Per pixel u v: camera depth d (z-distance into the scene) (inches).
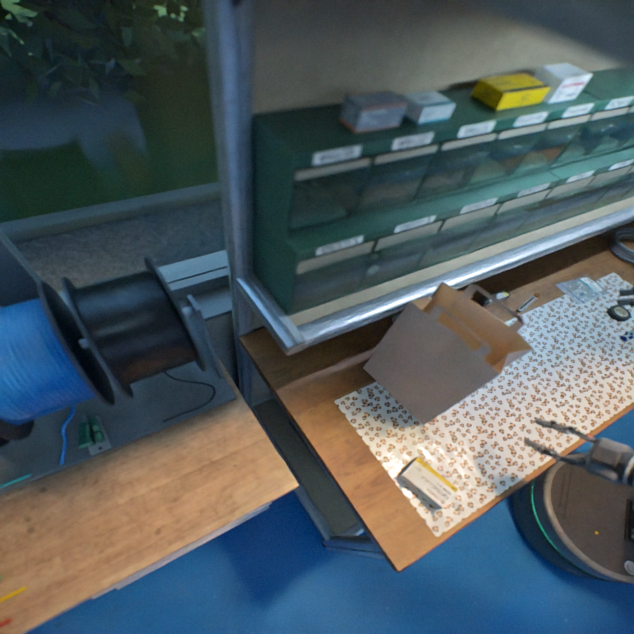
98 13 99.15
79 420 34.00
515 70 28.00
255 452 34.62
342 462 35.01
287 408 37.51
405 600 57.65
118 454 33.13
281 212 23.20
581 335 47.84
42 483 31.13
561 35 6.83
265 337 42.11
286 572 57.97
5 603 26.51
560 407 41.23
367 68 22.13
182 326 29.42
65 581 27.60
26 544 28.62
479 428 38.63
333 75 21.48
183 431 34.97
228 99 19.37
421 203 28.49
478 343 32.46
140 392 36.21
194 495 31.93
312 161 19.92
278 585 56.89
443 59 24.13
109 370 25.35
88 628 51.57
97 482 31.65
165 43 102.37
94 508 30.52
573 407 41.43
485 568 61.46
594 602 60.44
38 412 26.30
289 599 56.05
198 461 33.57
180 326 27.78
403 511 33.13
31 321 25.02
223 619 53.81
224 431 35.41
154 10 103.52
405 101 21.01
